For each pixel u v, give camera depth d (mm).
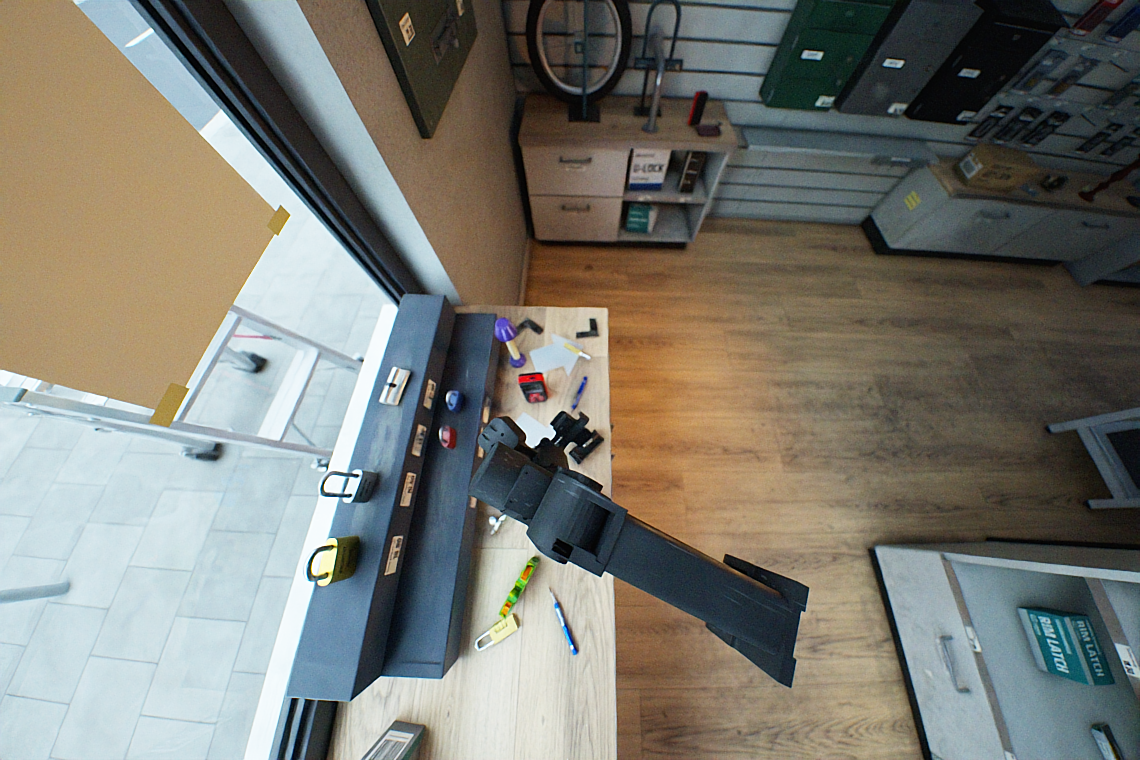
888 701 970
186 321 307
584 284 1674
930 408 1410
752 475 1273
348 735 469
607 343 779
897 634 1026
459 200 768
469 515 568
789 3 1051
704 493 1241
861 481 1268
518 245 1491
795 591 273
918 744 922
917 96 1227
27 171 197
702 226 1882
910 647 938
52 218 212
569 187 1399
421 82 527
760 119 1412
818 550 1160
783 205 1831
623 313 1599
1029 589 815
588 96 1206
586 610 549
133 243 262
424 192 596
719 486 1253
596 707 493
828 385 1450
